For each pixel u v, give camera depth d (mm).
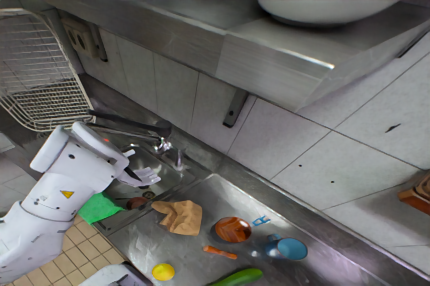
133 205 830
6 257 226
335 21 135
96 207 571
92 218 550
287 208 513
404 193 244
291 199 475
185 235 531
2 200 1074
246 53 150
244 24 152
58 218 249
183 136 600
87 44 555
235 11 167
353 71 156
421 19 156
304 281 472
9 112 649
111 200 649
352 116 272
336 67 125
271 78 151
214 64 176
